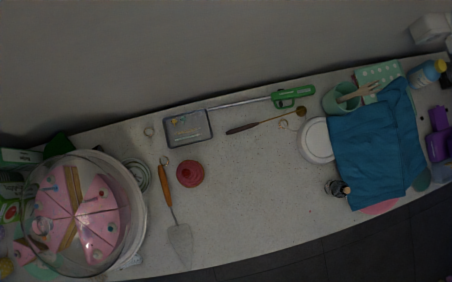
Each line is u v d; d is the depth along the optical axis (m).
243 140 0.674
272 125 0.678
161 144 0.673
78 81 0.412
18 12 0.205
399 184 0.610
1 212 0.456
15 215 0.514
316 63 0.649
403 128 0.658
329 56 0.613
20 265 0.571
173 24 0.333
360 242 1.406
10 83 0.330
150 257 0.640
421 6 0.394
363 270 1.384
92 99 0.513
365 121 0.657
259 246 0.644
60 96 0.445
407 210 1.423
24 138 0.621
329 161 0.645
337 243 1.408
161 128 0.678
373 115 0.644
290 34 0.447
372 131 0.649
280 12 0.363
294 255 1.403
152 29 0.331
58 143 0.648
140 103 0.632
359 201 0.629
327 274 1.388
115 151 0.671
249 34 0.416
